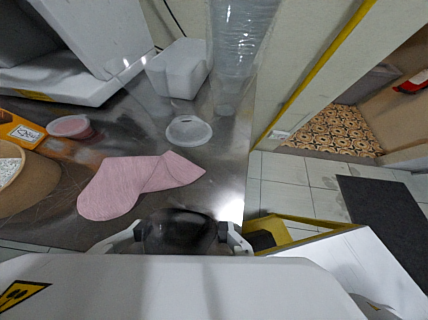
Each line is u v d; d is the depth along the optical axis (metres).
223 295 0.062
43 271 0.072
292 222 0.887
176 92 0.325
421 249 0.840
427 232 0.899
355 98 1.595
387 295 0.277
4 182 0.168
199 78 0.345
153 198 0.202
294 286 0.066
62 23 0.203
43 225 0.175
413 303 0.273
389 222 0.920
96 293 0.062
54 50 0.364
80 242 0.167
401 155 1.054
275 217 0.767
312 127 1.430
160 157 0.225
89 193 0.197
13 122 0.211
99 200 0.190
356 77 0.495
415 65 1.221
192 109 0.325
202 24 0.411
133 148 0.251
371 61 0.441
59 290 0.063
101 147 0.247
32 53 0.326
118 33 0.293
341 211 0.947
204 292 0.063
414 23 0.348
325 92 0.571
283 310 0.057
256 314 0.055
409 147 1.125
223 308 0.057
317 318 0.054
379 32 0.373
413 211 0.974
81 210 0.184
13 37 0.294
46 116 0.283
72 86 0.278
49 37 0.346
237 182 0.225
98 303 0.058
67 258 0.080
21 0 0.281
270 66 0.501
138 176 0.210
